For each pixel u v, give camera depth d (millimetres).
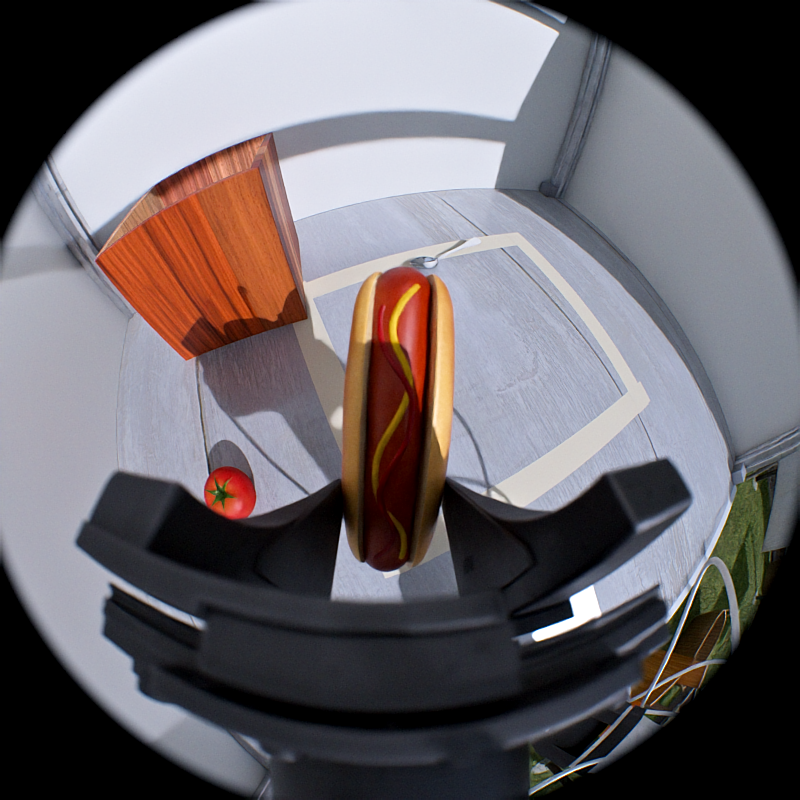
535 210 503
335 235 429
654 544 233
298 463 285
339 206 466
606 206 443
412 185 475
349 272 389
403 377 108
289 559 63
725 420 303
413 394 110
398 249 412
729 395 283
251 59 111
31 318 102
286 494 272
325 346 339
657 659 404
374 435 115
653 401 318
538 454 290
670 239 316
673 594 190
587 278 413
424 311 108
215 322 297
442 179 479
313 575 80
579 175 455
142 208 187
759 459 175
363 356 109
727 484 246
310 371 325
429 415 114
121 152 123
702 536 219
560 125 340
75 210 128
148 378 323
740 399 247
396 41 145
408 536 126
